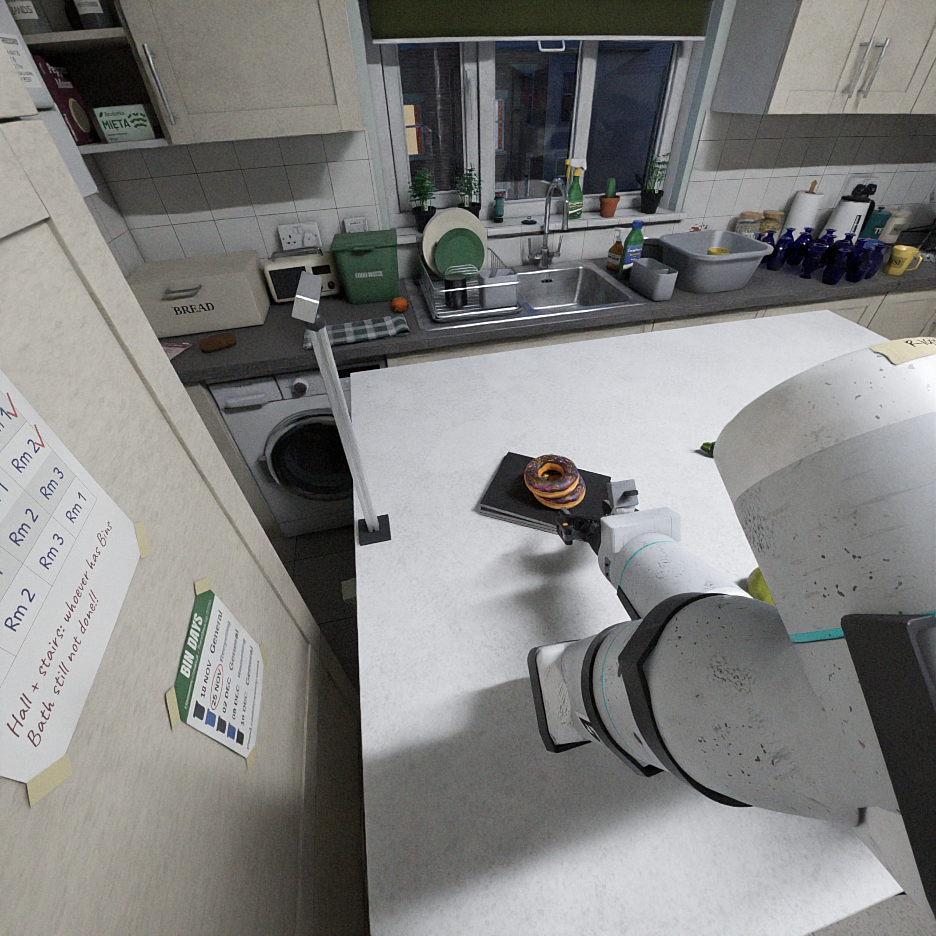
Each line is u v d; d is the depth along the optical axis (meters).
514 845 0.480
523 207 1.887
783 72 1.369
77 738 0.293
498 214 1.814
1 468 0.271
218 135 1.169
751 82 1.474
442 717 0.583
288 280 1.596
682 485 0.900
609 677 0.297
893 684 0.119
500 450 1.003
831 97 1.449
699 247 1.764
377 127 1.588
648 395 1.157
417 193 1.692
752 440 0.170
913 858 0.120
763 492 0.165
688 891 0.444
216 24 1.032
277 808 0.587
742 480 0.177
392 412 1.133
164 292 1.377
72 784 0.281
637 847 0.474
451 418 1.104
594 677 0.328
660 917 0.430
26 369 0.306
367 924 0.879
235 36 1.054
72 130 1.128
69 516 0.322
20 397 0.294
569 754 0.546
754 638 0.209
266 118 1.170
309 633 0.874
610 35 1.478
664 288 1.541
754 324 1.469
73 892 0.264
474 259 1.685
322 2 1.046
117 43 1.109
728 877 0.451
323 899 0.669
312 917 0.613
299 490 1.711
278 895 0.537
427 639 0.667
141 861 0.327
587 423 1.071
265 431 1.550
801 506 0.151
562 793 0.515
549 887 0.452
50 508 0.305
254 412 1.491
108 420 0.388
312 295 0.496
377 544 0.809
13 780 0.242
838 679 0.140
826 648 0.144
